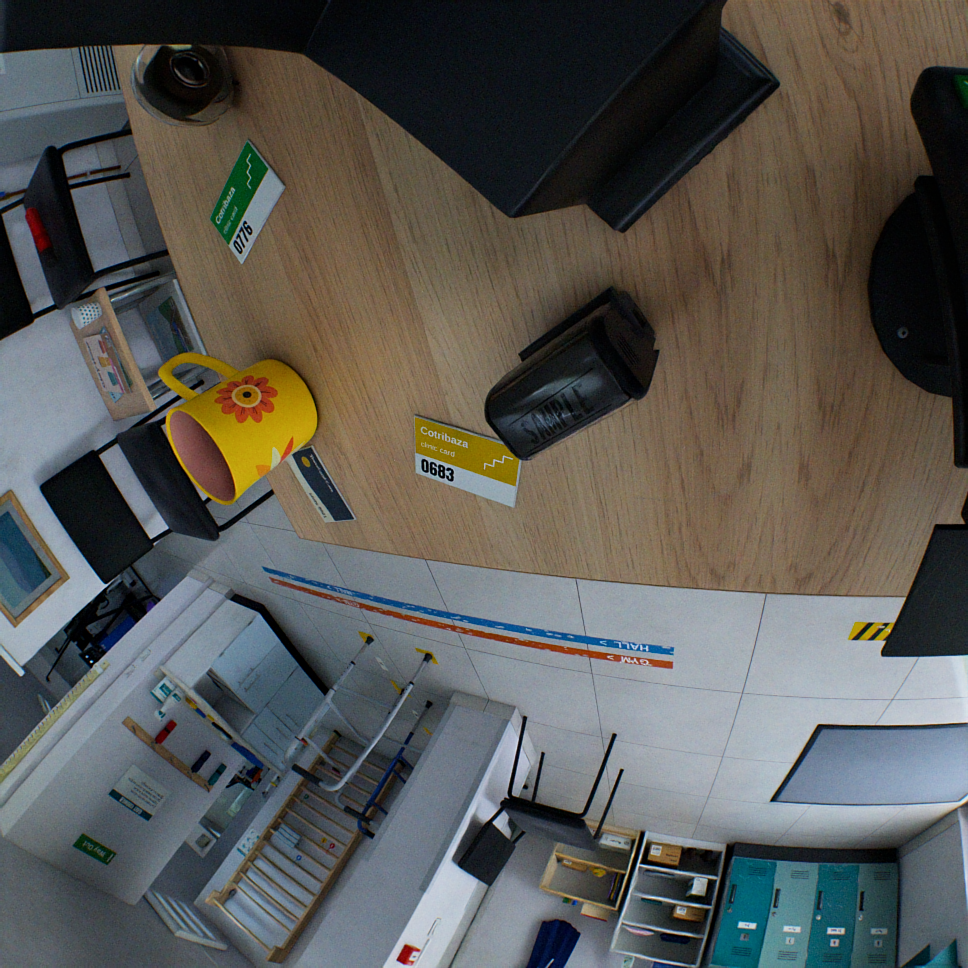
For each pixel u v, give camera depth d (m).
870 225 0.149
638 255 0.207
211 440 0.349
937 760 1.164
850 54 0.110
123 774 2.049
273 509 2.029
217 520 2.445
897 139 0.121
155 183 0.305
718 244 0.188
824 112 0.132
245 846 3.207
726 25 0.128
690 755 1.781
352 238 0.266
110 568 1.324
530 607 1.603
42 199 0.813
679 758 1.832
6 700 3.020
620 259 0.212
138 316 1.482
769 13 0.116
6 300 0.922
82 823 1.678
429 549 0.408
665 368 0.234
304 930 2.468
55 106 0.756
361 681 2.861
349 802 3.601
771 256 0.179
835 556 0.243
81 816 1.690
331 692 2.049
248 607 2.875
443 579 1.729
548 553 0.347
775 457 0.231
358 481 0.397
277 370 0.339
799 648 1.195
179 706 2.541
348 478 0.401
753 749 1.579
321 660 2.986
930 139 0.089
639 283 0.215
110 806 1.896
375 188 0.241
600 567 0.333
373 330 0.300
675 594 1.289
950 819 1.278
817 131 0.138
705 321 0.211
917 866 1.383
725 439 0.240
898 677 1.075
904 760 1.245
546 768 2.484
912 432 0.185
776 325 0.195
